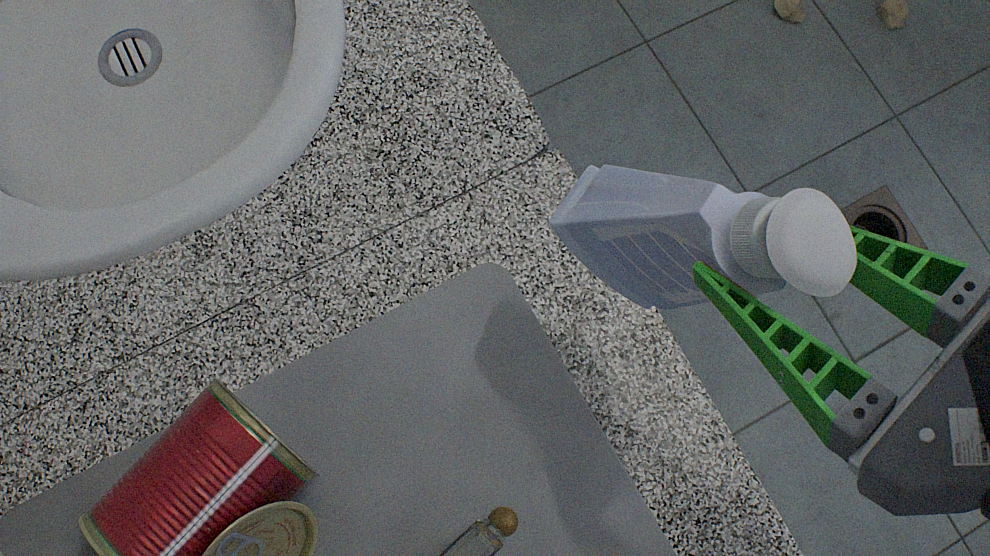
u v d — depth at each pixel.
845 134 1.652
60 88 0.888
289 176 0.725
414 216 0.719
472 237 0.714
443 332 0.690
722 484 0.665
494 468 0.663
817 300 1.564
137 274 0.700
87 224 0.693
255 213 0.716
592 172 0.524
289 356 0.685
